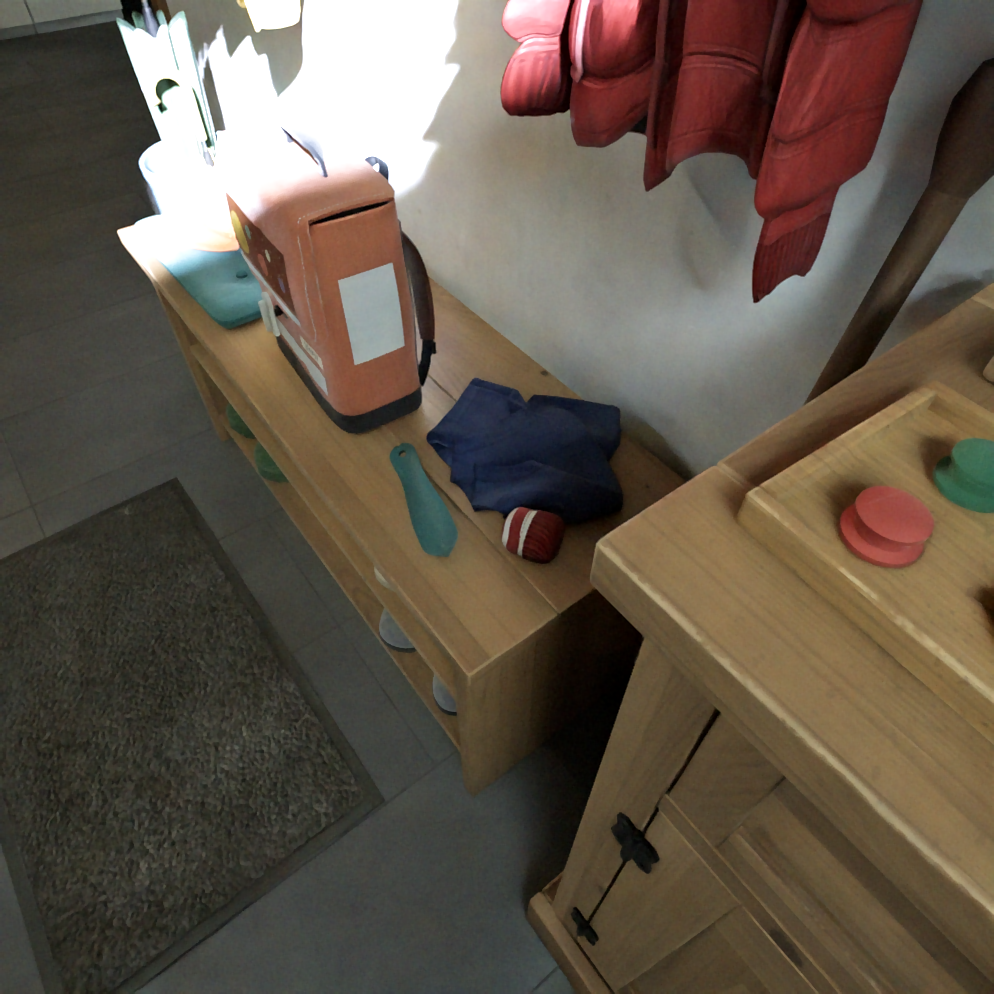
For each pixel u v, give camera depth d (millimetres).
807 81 367
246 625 1162
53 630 1153
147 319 1742
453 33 778
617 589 273
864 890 281
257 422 1143
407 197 1036
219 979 847
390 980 848
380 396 785
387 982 846
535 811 979
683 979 540
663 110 464
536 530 675
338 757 1020
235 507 1341
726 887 381
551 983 848
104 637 1145
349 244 646
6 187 2201
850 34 363
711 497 285
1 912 891
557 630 775
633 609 270
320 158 646
